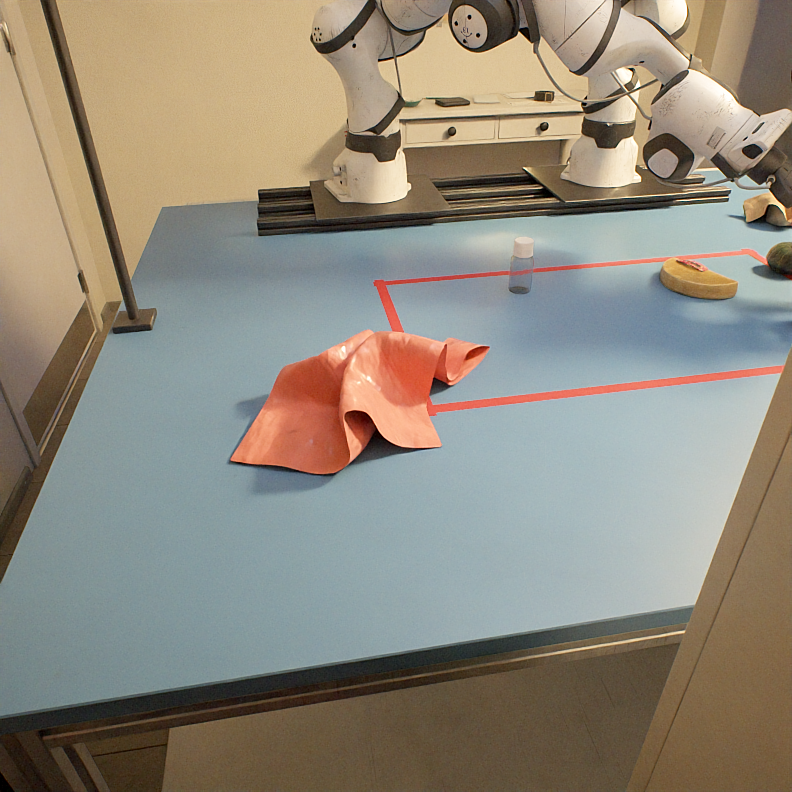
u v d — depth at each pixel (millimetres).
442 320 1043
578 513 675
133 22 2376
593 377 894
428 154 2808
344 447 762
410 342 822
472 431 796
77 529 668
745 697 363
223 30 2435
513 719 1101
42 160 2371
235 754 1060
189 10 2383
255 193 2783
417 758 1050
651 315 1046
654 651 1204
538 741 1069
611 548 634
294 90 2586
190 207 1552
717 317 1036
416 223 1421
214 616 576
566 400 848
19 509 1886
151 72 2473
